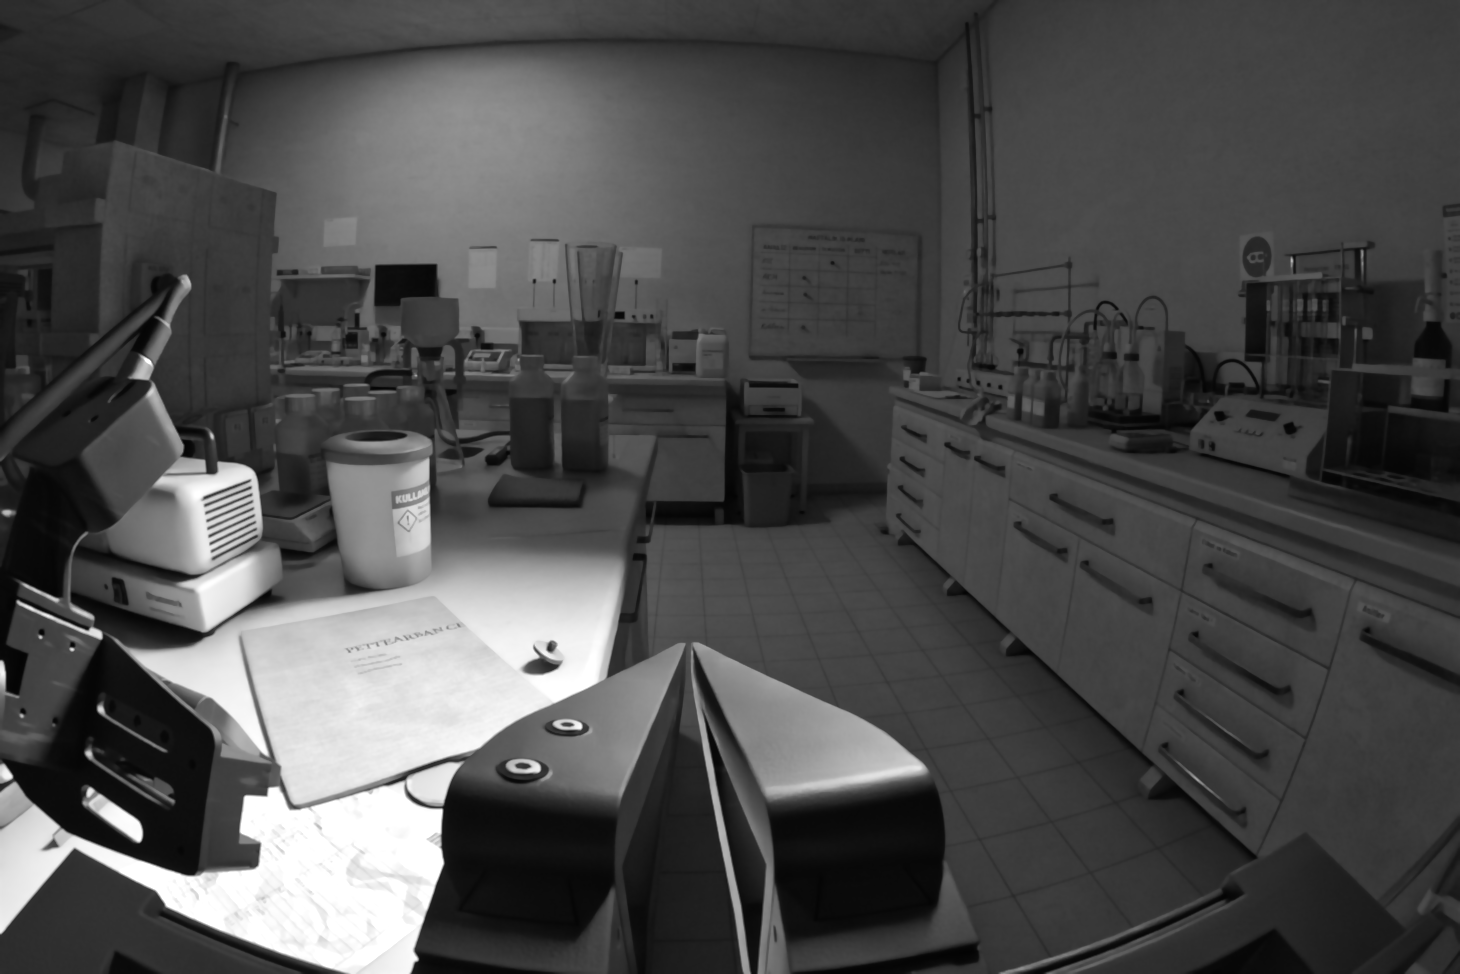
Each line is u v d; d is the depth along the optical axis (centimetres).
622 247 431.3
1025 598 190.5
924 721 171.1
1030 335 326.5
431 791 30.9
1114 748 144.1
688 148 433.2
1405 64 100.6
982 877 104.2
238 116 391.6
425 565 65.4
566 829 5.2
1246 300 139.1
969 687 189.2
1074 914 88.0
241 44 342.4
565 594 65.7
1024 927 87.4
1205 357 189.1
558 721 7.5
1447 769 44.4
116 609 40.8
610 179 428.5
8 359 43.1
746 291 441.5
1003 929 88.0
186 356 79.2
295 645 44.5
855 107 444.4
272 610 50.4
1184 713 109.6
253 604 50.6
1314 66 133.4
